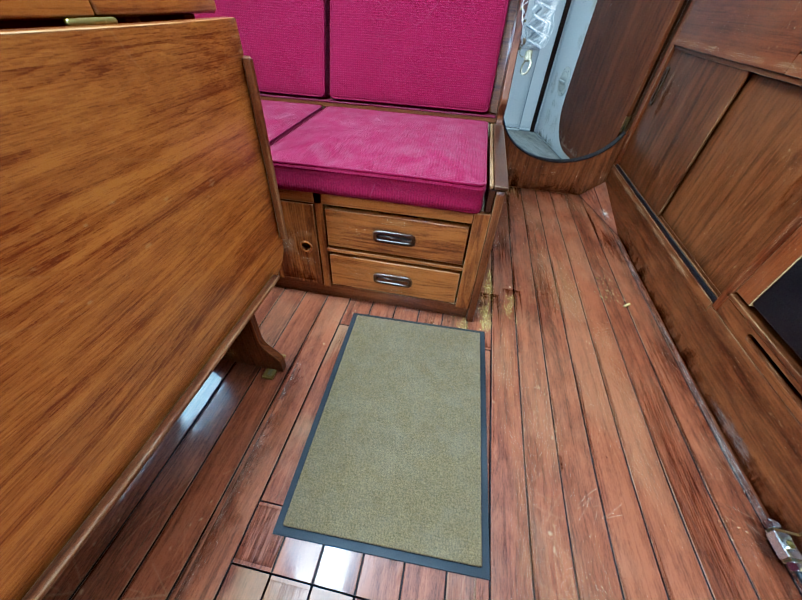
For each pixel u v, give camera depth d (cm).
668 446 79.9
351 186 83.7
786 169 81.6
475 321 107.4
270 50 117.6
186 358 47.5
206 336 51.0
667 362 98.4
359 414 81.5
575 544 64.8
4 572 30.5
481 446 77.8
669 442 80.6
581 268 130.5
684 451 79.2
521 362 96.3
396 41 110.0
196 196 44.5
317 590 58.4
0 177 25.6
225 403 83.2
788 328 71.4
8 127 25.6
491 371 93.8
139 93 34.7
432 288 101.4
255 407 82.8
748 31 97.5
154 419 43.6
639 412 86.1
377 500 68.0
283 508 66.9
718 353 87.3
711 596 60.6
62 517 34.3
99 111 31.3
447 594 58.7
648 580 61.6
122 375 38.0
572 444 79.2
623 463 76.5
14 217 26.7
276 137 95.9
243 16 114.5
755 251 85.3
